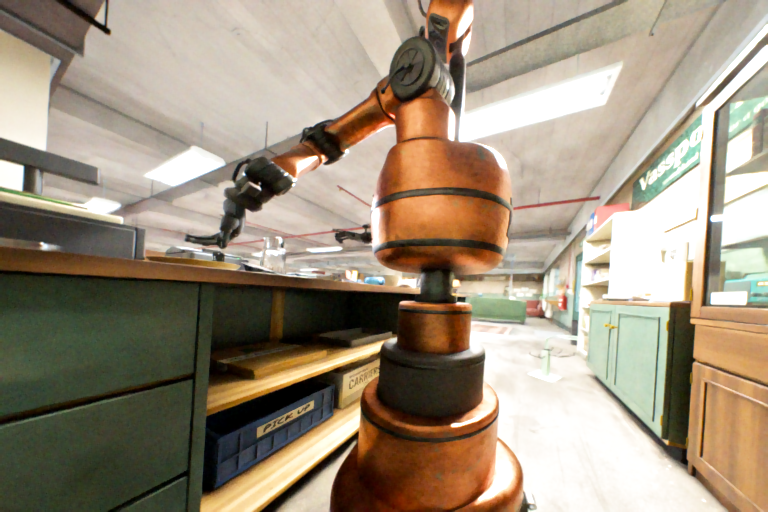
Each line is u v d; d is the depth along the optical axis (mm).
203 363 424
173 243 8507
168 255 650
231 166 2573
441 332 512
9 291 258
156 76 1790
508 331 4119
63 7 1115
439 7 551
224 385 564
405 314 547
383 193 486
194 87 1877
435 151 435
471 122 1685
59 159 491
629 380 1116
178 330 390
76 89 1935
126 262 320
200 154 2157
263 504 544
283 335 1147
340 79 1762
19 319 265
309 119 2180
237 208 416
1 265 243
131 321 342
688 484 740
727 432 639
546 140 2354
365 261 9242
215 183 3000
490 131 1748
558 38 1208
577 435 991
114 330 328
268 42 1518
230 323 932
